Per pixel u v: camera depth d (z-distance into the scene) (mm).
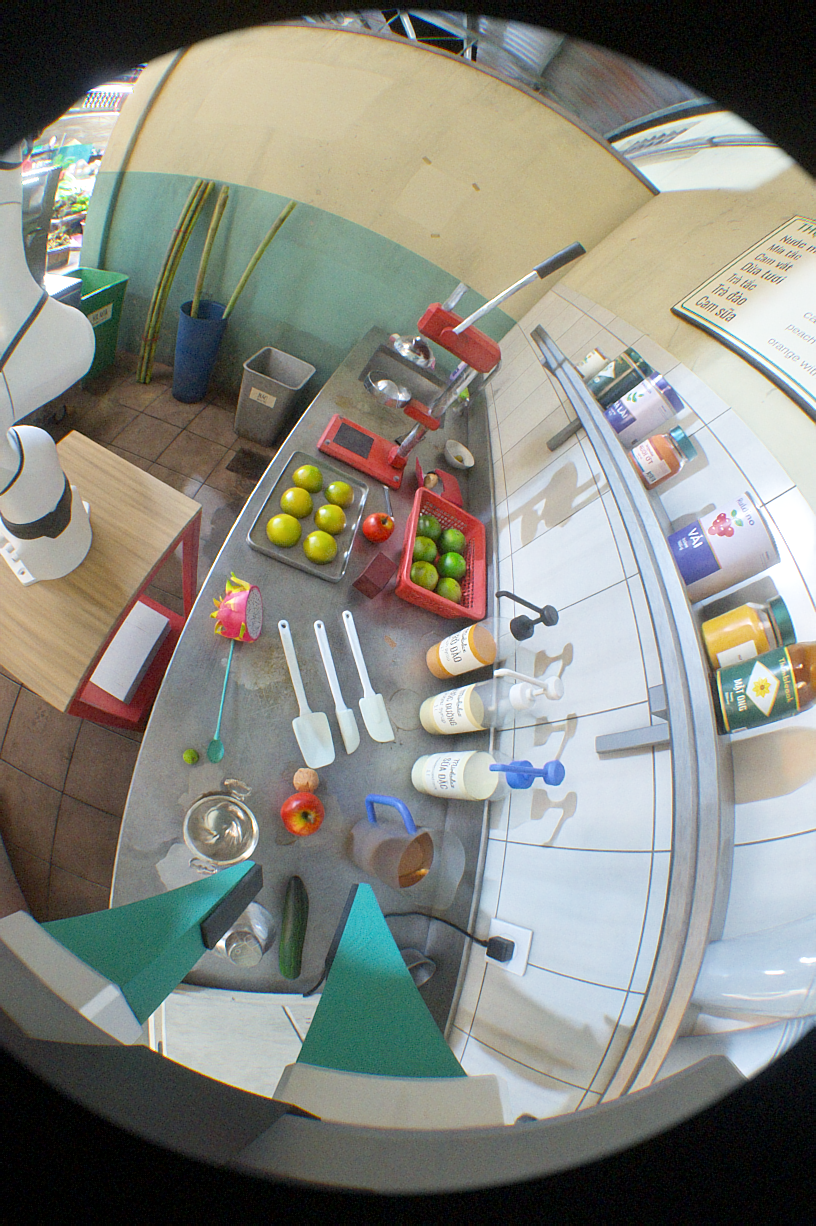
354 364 1058
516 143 478
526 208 769
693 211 326
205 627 511
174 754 412
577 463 663
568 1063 128
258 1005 244
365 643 657
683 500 409
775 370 240
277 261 1110
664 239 469
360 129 491
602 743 394
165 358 1565
